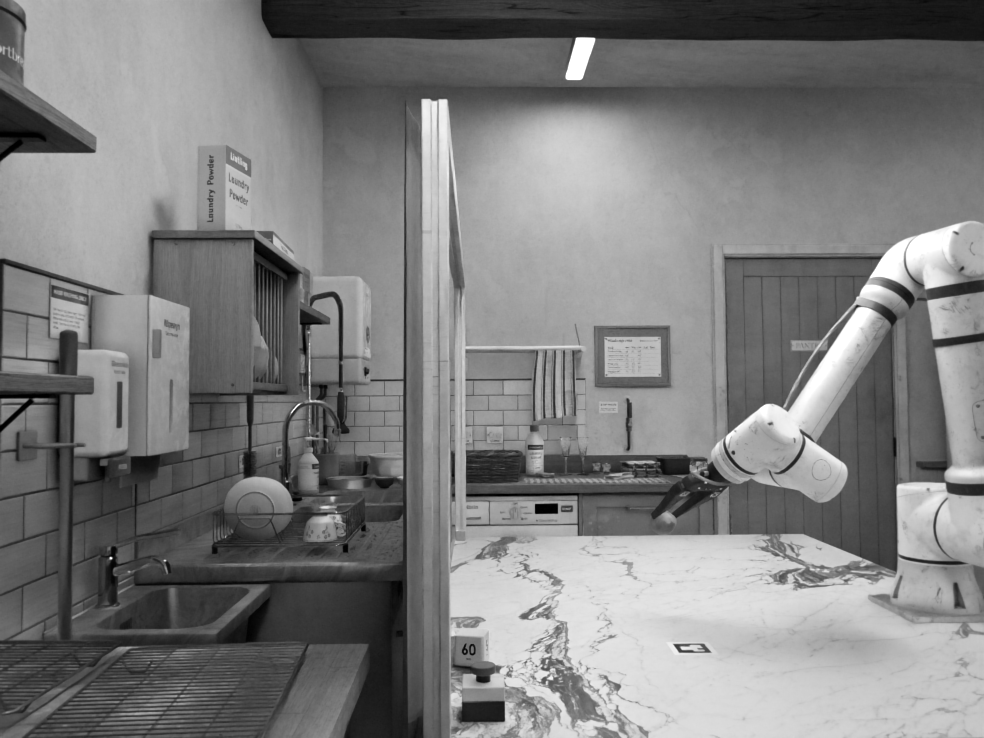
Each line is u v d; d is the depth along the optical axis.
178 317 1.896
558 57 4.131
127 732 0.973
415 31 3.317
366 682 1.962
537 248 4.483
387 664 1.965
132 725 0.940
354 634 1.966
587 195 4.501
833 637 1.795
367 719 1.959
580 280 4.481
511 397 4.438
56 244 1.616
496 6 3.212
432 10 3.206
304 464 3.445
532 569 2.538
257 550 2.162
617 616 1.981
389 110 4.496
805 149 4.538
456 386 3.128
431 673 1.251
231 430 2.738
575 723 1.327
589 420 4.452
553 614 2.003
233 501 2.112
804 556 2.719
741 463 1.760
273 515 2.111
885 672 1.564
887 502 4.471
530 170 4.500
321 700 1.073
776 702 1.413
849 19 3.245
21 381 1.108
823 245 4.498
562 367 4.231
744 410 4.474
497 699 1.336
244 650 1.292
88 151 1.324
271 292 2.448
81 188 1.720
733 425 4.470
